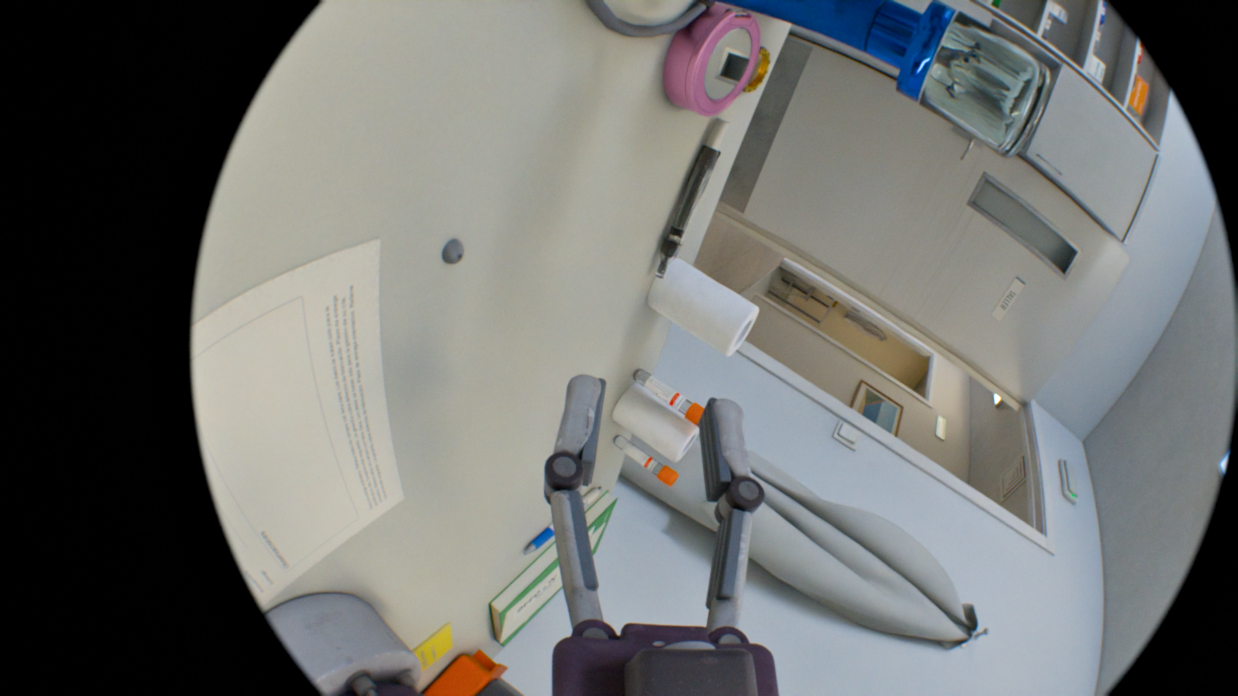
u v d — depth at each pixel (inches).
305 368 3.97
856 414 54.76
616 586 29.96
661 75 7.67
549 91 5.64
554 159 6.76
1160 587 26.46
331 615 4.78
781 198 86.21
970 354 81.09
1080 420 75.83
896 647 31.62
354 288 4.38
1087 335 69.02
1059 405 77.77
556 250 8.37
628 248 10.95
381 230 4.41
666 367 50.34
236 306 2.42
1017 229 69.75
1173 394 46.64
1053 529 49.76
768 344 149.17
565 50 5.30
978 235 70.51
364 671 4.48
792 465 45.55
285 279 3.15
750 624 30.77
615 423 17.96
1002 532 47.10
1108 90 44.38
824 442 49.76
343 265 4.03
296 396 3.92
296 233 3.08
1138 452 52.76
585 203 8.31
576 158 7.24
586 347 11.96
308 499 4.55
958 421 155.58
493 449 10.14
